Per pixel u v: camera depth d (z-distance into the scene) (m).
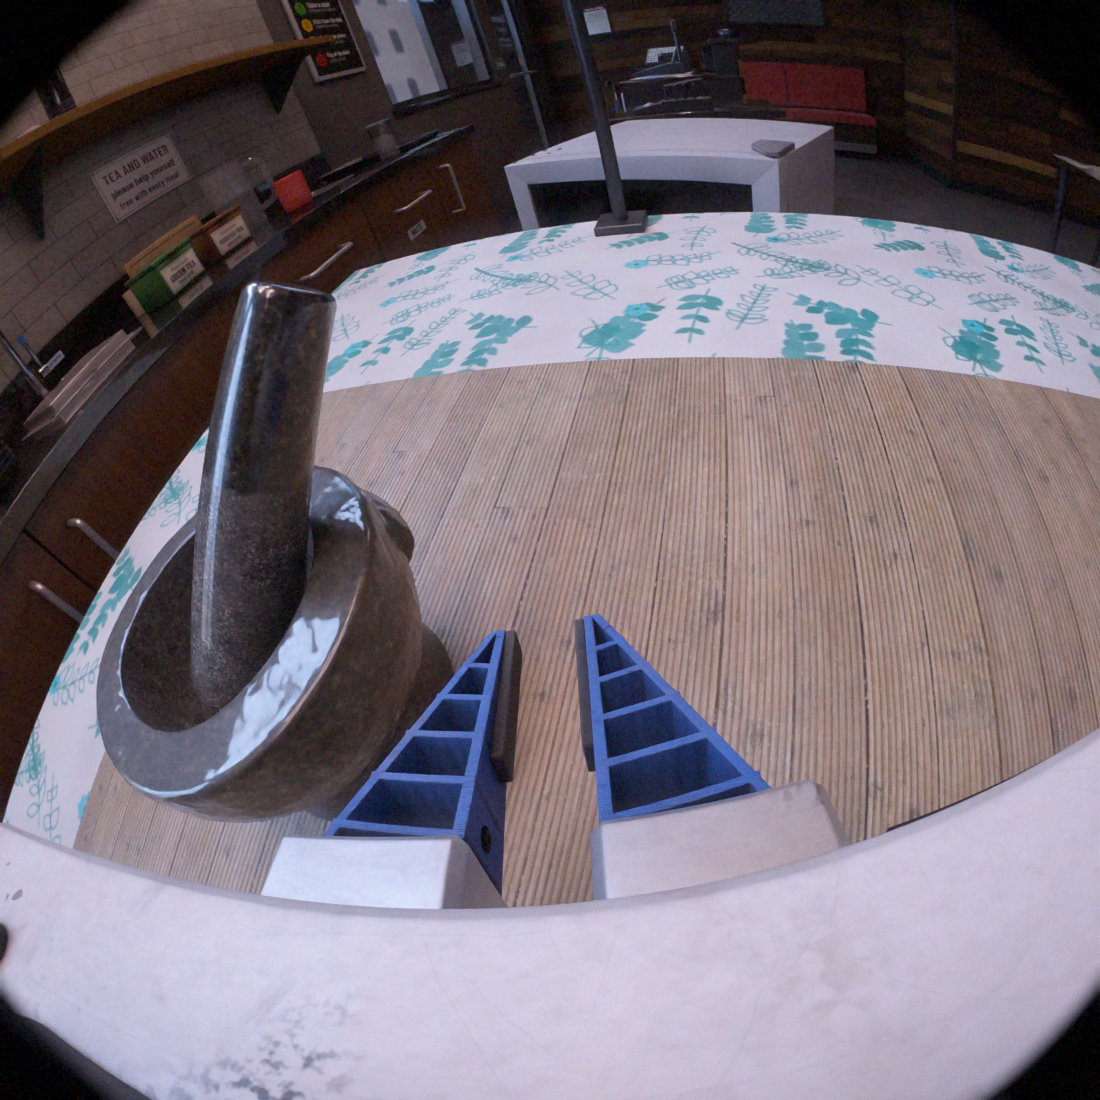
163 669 0.170
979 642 0.173
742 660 0.202
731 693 0.195
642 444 0.291
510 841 0.181
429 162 1.115
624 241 0.498
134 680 0.150
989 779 0.140
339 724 0.131
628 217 0.518
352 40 1.286
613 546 0.253
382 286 0.593
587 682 0.078
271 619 0.151
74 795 0.236
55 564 0.431
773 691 0.191
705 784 0.063
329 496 0.170
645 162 0.587
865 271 0.372
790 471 0.254
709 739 0.058
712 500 0.255
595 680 0.075
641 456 0.285
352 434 0.376
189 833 0.206
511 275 0.500
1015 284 0.327
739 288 0.384
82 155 0.593
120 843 0.207
